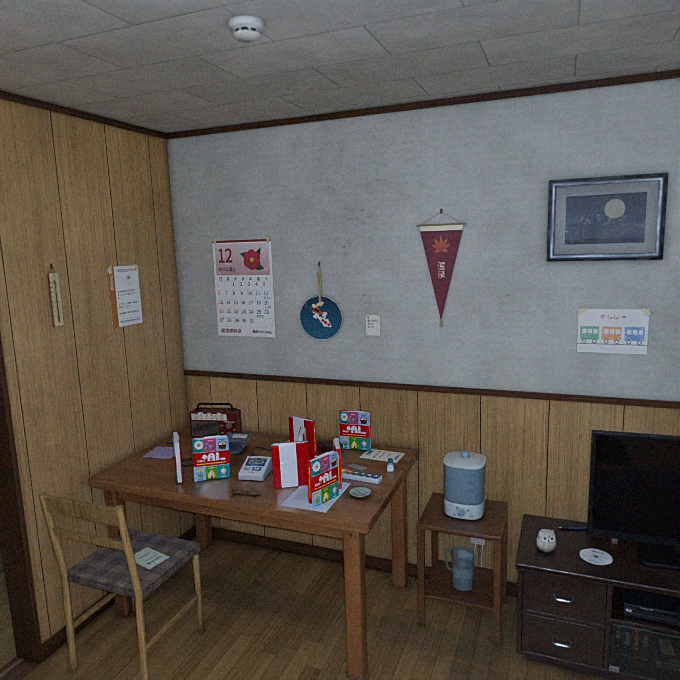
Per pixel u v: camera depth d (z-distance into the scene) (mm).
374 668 2420
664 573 2222
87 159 2684
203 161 3144
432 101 2626
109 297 2843
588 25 1755
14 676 2434
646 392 2504
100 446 2819
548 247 2533
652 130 2334
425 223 2744
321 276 2994
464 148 2620
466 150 2618
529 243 2583
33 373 2446
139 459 2922
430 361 2848
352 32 1752
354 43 1849
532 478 2754
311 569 3172
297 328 3098
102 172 2774
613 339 2517
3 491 2403
